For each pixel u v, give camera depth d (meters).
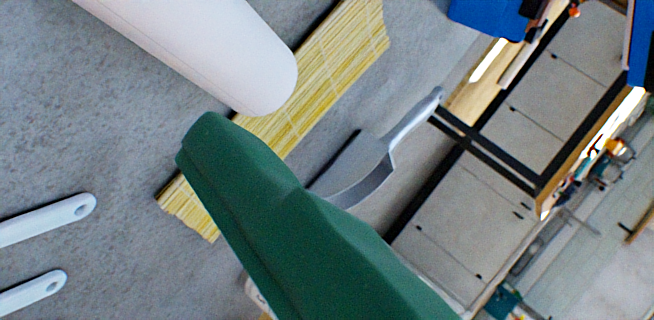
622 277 4.936
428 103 0.703
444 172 4.973
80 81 0.336
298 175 0.642
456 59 0.802
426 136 4.206
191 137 0.112
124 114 0.380
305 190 0.088
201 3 0.289
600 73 4.666
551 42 4.814
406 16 0.604
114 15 0.266
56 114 0.338
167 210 0.487
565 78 4.738
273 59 0.370
